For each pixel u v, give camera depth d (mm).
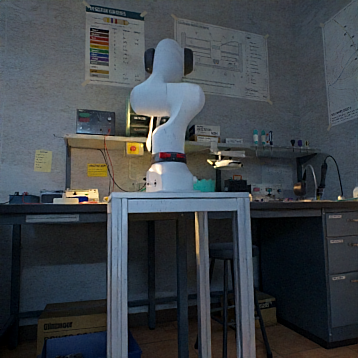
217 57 2377
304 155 2393
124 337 722
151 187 946
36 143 1895
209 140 2064
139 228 2048
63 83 1984
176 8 2308
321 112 2342
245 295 818
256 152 2047
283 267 1927
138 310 1992
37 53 1949
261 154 2313
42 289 1823
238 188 2036
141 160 2100
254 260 2305
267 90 2499
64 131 1956
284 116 2532
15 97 1881
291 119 2552
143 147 1840
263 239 2145
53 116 1943
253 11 2541
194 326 1956
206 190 1562
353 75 2051
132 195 761
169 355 1560
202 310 1137
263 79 2497
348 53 2092
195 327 1939
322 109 2332
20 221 1158
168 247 2100
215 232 2225
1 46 1884
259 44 2520
